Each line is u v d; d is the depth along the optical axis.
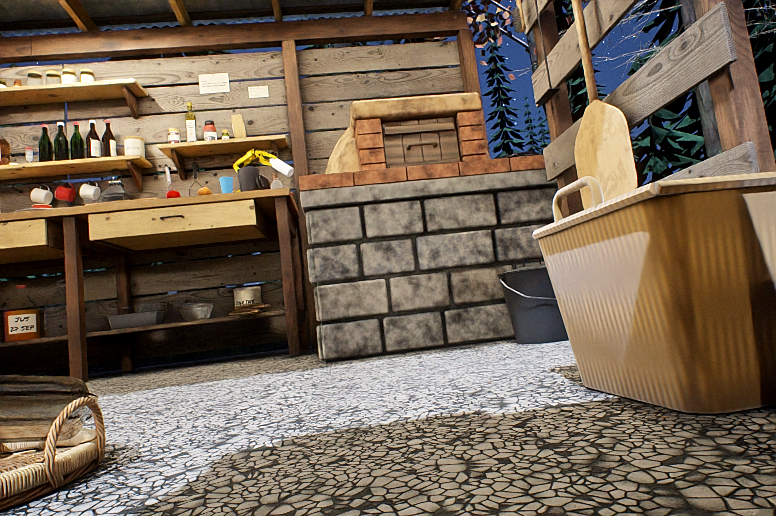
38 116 3.121
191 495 0.540
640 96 1.388
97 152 3.004
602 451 0.525
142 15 3.246
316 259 1.979
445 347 2.003
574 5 1.560
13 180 3.061
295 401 1.093
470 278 2.023
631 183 1.368
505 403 0.818
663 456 0.489
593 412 0.692
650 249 0.626
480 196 2.064
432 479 0.501
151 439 0.866
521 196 2.083
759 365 0.611
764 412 0.596
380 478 0.523
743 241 0.611
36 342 2.435
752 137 1.099
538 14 1.846
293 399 1.125
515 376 1.079
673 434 0.554
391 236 2.035
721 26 1.087
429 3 3.460
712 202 0.605
